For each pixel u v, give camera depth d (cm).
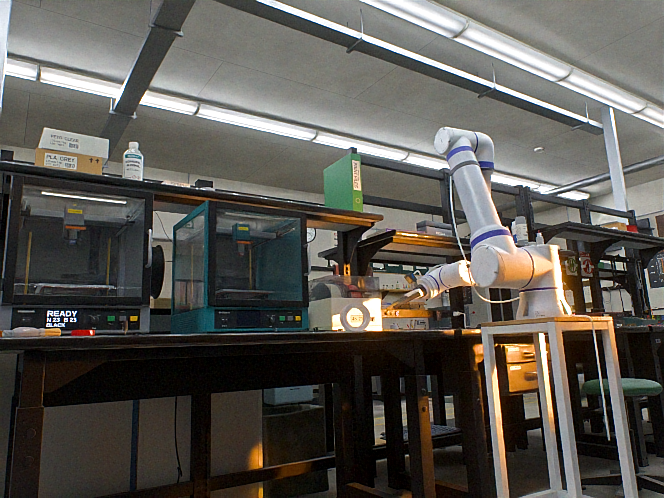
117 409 200.7
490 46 364.4
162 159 571.7
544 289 189.2
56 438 187.7
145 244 160.4
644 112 481.7
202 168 604.4
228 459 220.8
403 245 272.9
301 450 257.7
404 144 555.6
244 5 291.4
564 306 188.3
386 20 342.8
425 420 194.6
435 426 344.8
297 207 220.7
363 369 259.8
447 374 252.6
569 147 582.7
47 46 357.0
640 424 275.7
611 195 768.8
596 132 490.7
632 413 276.0
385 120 494.7
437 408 357.9
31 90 414.5
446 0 325.2
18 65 369.7
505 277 182.7
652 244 407.3
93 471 192.2
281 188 688.4
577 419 332.8
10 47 356.5
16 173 167.1
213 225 174.2
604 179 596.1
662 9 342.4
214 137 518.6
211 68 392.6
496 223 193.7
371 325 228.2
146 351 145.1
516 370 226.6
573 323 176.7
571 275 397.1
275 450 251.4
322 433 265.0
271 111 467.0
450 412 538.7
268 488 247.3
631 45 383.4
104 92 407.2
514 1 328.6
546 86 440.4
